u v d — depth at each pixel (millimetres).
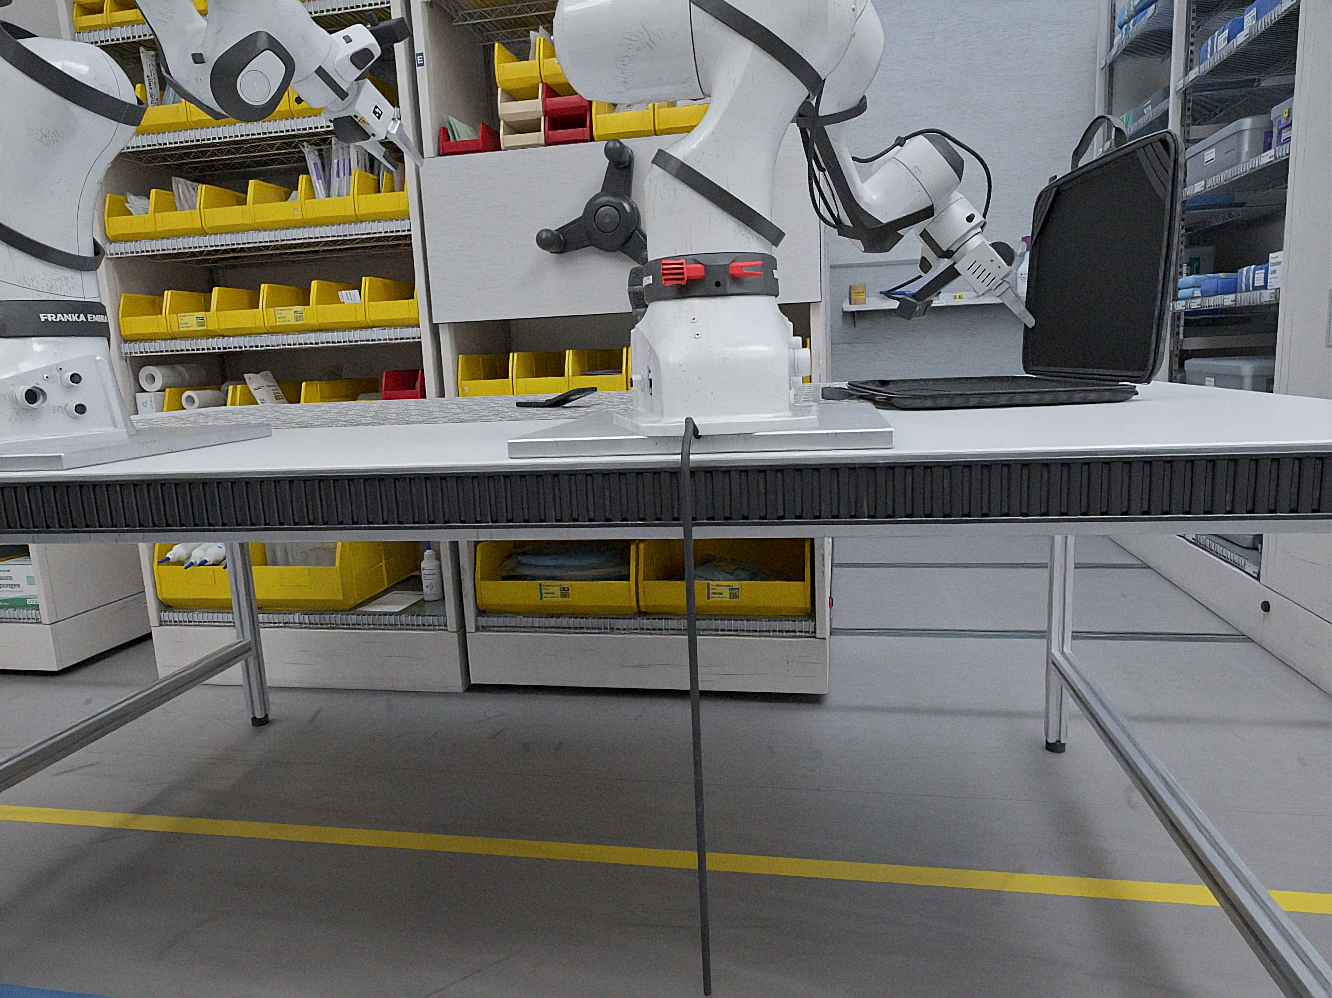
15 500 720
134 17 2149
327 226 2145
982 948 1235
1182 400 938
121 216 2300
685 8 691
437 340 2165
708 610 2152
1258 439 590
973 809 1600
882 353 4228
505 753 1918
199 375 2488
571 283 2003
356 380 2509
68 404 863
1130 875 1385
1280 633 2238
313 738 2043
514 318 2043
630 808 1661
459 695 2264
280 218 2164
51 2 2528
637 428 674
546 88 1993
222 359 2693
